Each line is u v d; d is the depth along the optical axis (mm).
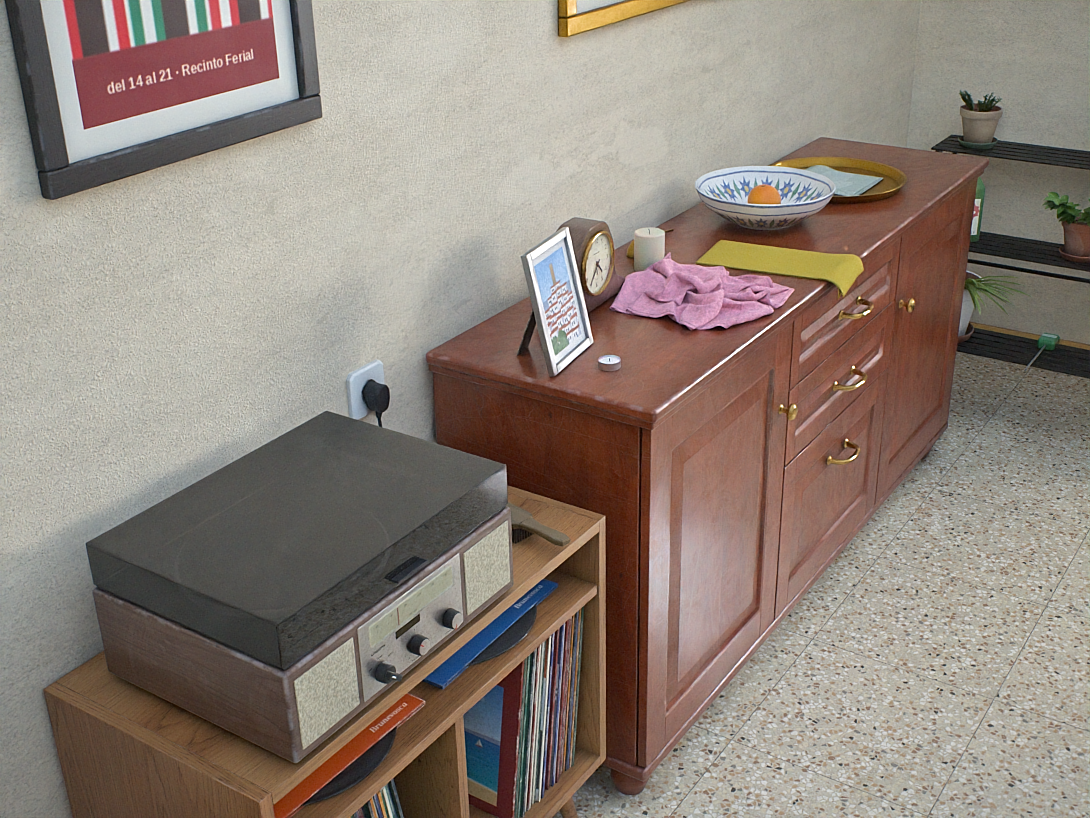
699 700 2550
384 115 2088
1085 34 3818
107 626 1712
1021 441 3751
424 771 1986
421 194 2212
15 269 1590
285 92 1881
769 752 2590
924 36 4077
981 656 2853
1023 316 4235
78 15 1569
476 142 2307
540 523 2110
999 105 4029
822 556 2988
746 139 3224
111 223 1693
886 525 3353
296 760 1584
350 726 1669
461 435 2343
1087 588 3078
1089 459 3645
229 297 1897
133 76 1655
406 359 2281
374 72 2046
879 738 2620
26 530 1691
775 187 2989
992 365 4227
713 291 2462
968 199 3324
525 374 2195
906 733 2631
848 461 2859
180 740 1651
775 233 2830
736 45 3064
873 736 2625
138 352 1779
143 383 1799
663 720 2420
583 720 2311
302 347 2051
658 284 2513
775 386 2509
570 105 2532
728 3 2983
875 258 2827
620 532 2218
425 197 2223
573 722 2267
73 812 1839
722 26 2984
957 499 3463
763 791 2491
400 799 2048
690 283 2450
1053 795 2464
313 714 1588
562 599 2131
